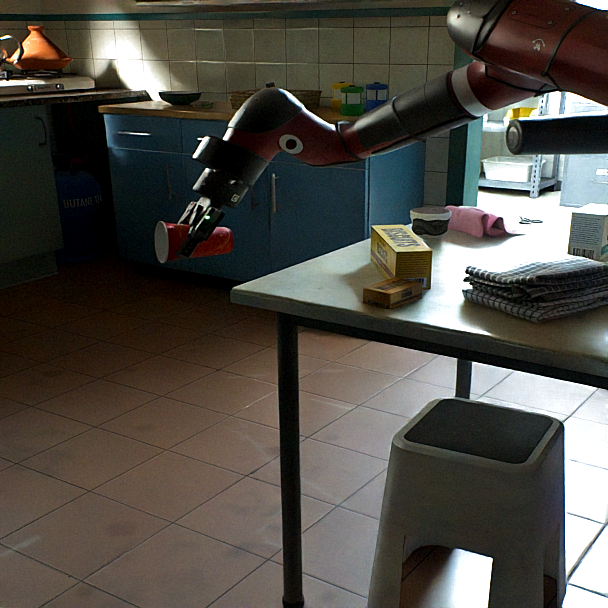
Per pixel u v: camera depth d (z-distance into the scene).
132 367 2.782
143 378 2.693
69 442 2.283
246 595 1.666
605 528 1.878
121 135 3.511
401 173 3.135
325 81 3.378
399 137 1.352
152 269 3.786
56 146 4.319
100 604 1.647
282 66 3.462
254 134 1.348
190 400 2.530
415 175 3.224
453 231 1.726
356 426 2.356
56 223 3.711
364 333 1.315
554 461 1.476
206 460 2.179
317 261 1.512
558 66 0.960
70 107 4.116
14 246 3.566
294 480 1.511
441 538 1.460
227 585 1.695
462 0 1.088
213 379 2.680
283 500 1.532
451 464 1.411
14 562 1.779
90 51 4.001
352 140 1.404
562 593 1.640
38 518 1.934
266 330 3.110
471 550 1.440
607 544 1.821
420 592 1.670
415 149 3.178
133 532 1.875
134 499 2.004
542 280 1.174
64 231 3.958
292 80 3.459
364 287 1.269
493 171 5.598
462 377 2.050
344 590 1.677
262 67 3.516
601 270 1.227
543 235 1.685
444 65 3.091
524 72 1.018
